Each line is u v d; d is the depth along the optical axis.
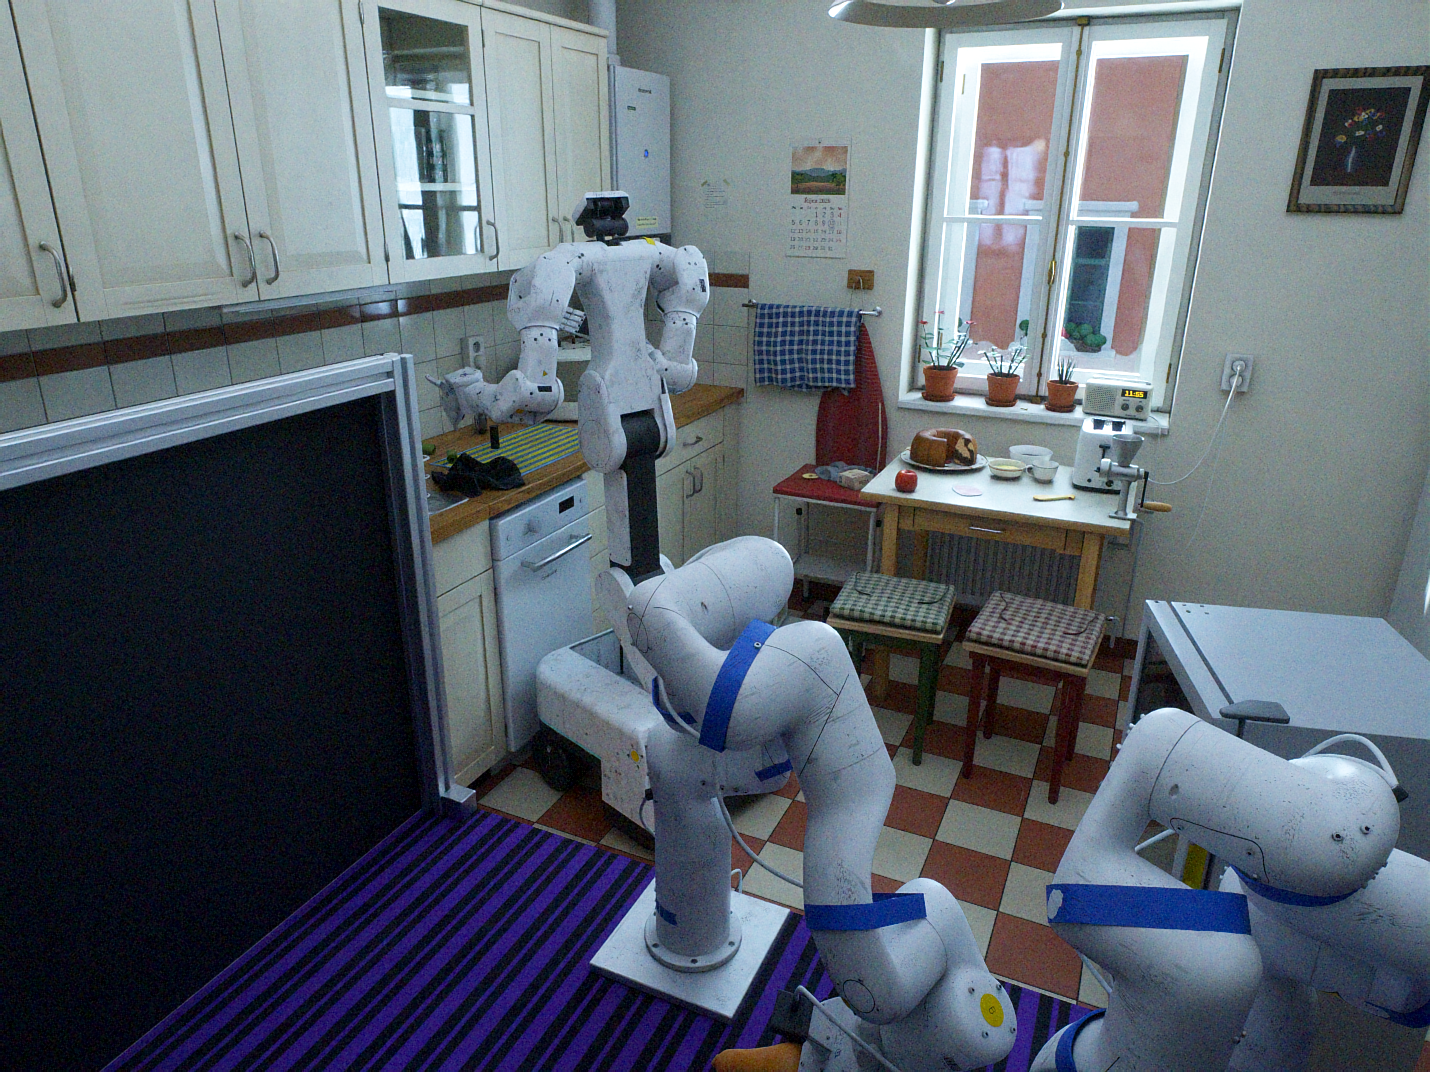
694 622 0.862
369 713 1.355
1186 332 3.175
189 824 1.109
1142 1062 0.681
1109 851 0.703
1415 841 1.562
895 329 3.583
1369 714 1.571
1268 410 3.144
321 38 2.144
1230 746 0.690
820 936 0.804
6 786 0.914
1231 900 0.658
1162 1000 0.652
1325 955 0.835
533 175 2.910
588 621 3.053
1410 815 1.549
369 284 2.380
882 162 3.422
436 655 1.410
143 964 1.081
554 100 2.946
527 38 2.787
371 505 1.298
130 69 1.775
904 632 2.750
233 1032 1.101
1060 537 2.865
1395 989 0.786
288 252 2.150
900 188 3.422
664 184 3.650
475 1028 1.109
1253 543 3.285
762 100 3.534
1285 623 1.896
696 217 3.784
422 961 1.203
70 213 1.716
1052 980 2.133
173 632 1.053
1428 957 0.731
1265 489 3.219
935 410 3.582
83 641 0.962
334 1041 1.090
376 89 2.307
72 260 1.731
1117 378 3.378
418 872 1.357
